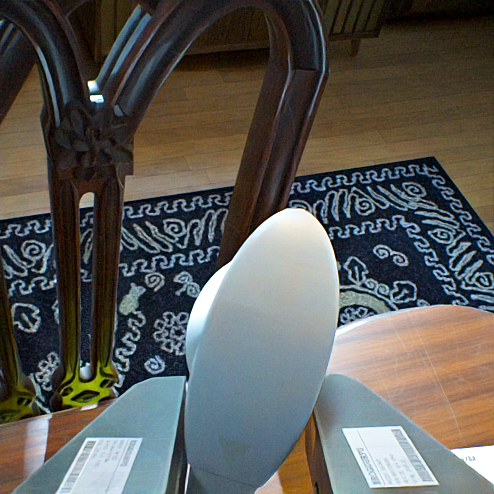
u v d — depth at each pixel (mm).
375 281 1579
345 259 1610
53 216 491
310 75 457
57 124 442
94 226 514
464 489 137
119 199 492
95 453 158
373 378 497
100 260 520
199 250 1574
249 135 499
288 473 444
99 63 1974
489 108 2062
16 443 435
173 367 1376
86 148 455
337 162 1828
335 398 179
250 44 1935
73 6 408
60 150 453
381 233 1677
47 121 452
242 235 529
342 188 1757
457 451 468
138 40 428
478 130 1988
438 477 142
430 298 1567
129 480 146
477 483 139
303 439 460
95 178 479
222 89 1966
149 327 1428
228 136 1842
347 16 1965
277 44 453
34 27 406
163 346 1404
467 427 481
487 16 2402
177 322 1444
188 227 1614
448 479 141
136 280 1500
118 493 141
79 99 439
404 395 491
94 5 1696
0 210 1585
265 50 2113
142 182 1696
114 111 450
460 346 524
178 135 1820
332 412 171
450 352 519
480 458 467
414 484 139
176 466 164
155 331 1424
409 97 2049
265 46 1957
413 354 514
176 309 1465
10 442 435
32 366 1340
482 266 1648
